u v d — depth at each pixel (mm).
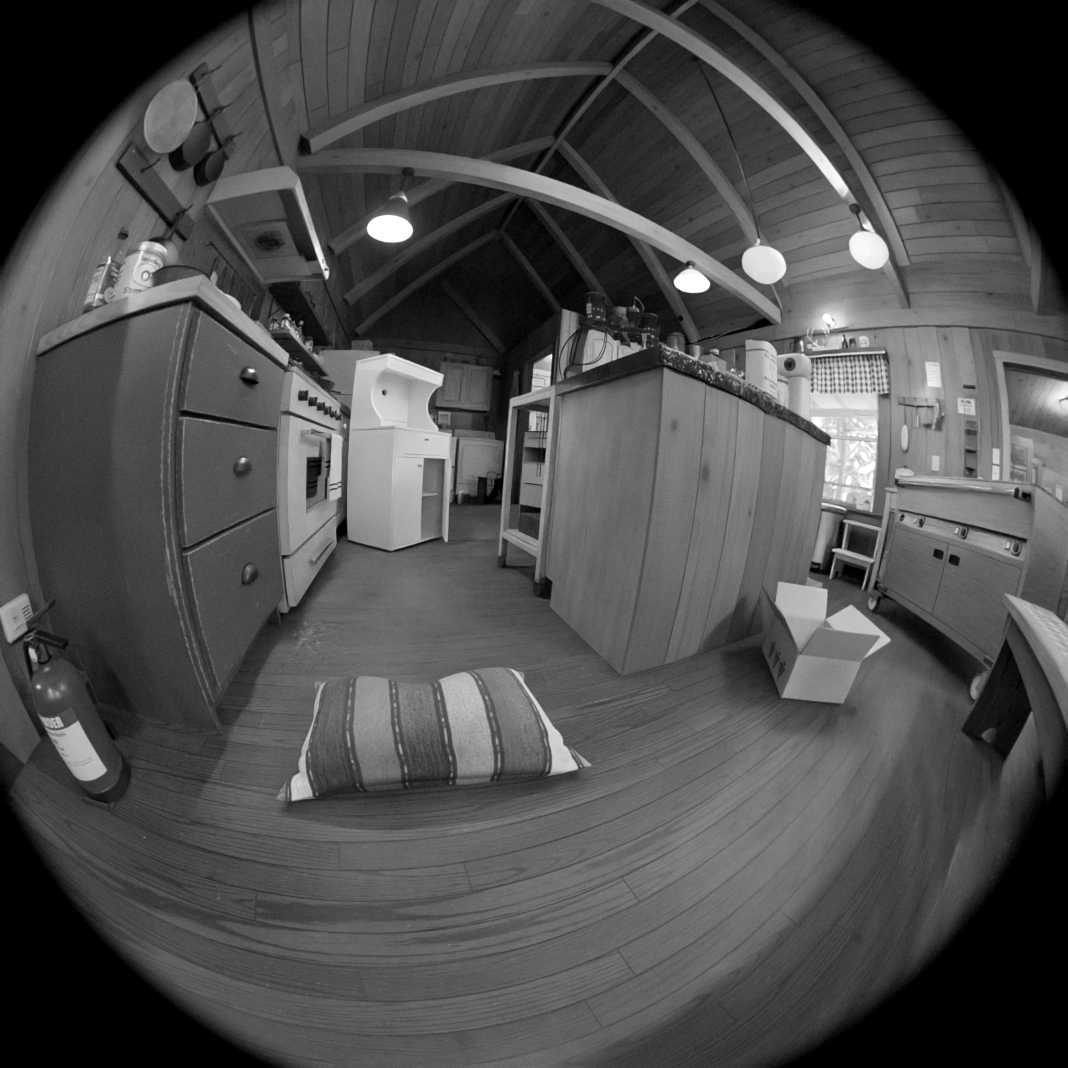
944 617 716
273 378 760
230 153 395
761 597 1173
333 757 430
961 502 665
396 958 175
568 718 760
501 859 380
